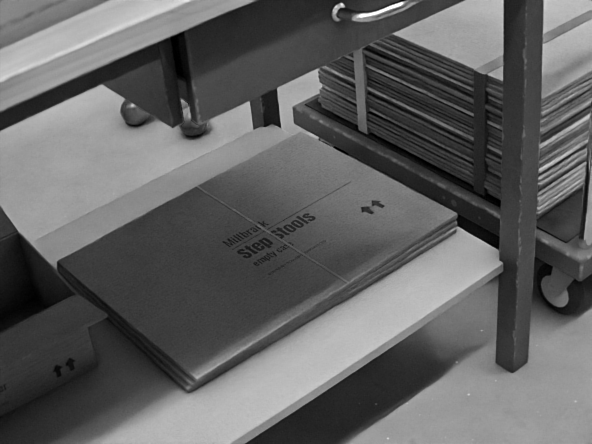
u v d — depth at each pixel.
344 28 1.185
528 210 1.601
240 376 1.519
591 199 1.703
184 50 1.064
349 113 2.118
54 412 1.487
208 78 1.090
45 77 0.942
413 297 1.625
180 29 1.017
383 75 1.990
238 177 1.880
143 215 1.812
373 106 2.054
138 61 1.050
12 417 1.484
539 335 1.847
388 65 1.967
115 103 2.643
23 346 1.373
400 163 2.018
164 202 1.886
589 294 1.921
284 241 1.719
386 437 1.691
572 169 1.847
